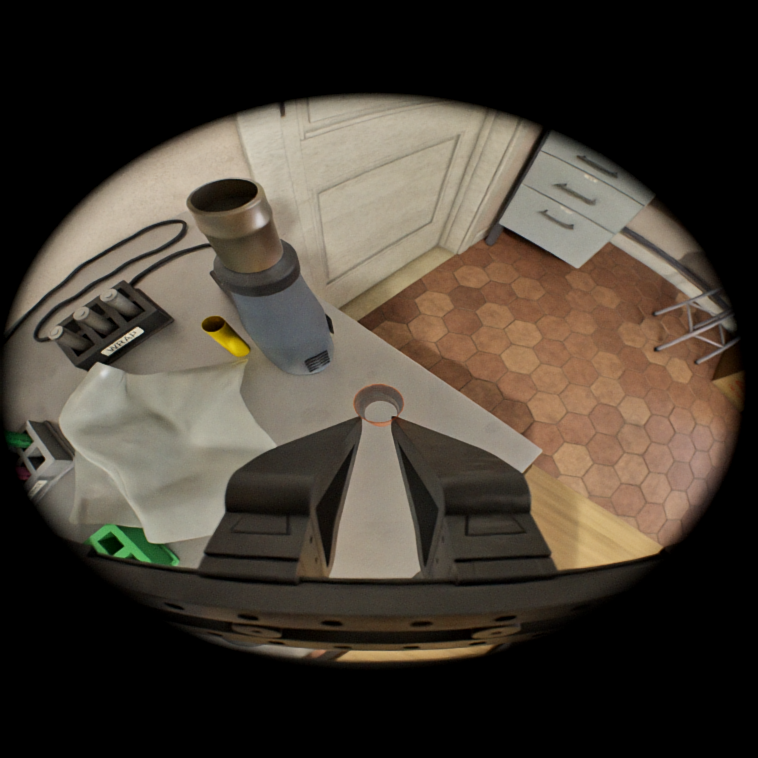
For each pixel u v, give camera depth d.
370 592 0.051
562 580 0.051
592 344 1.361
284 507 0.067
